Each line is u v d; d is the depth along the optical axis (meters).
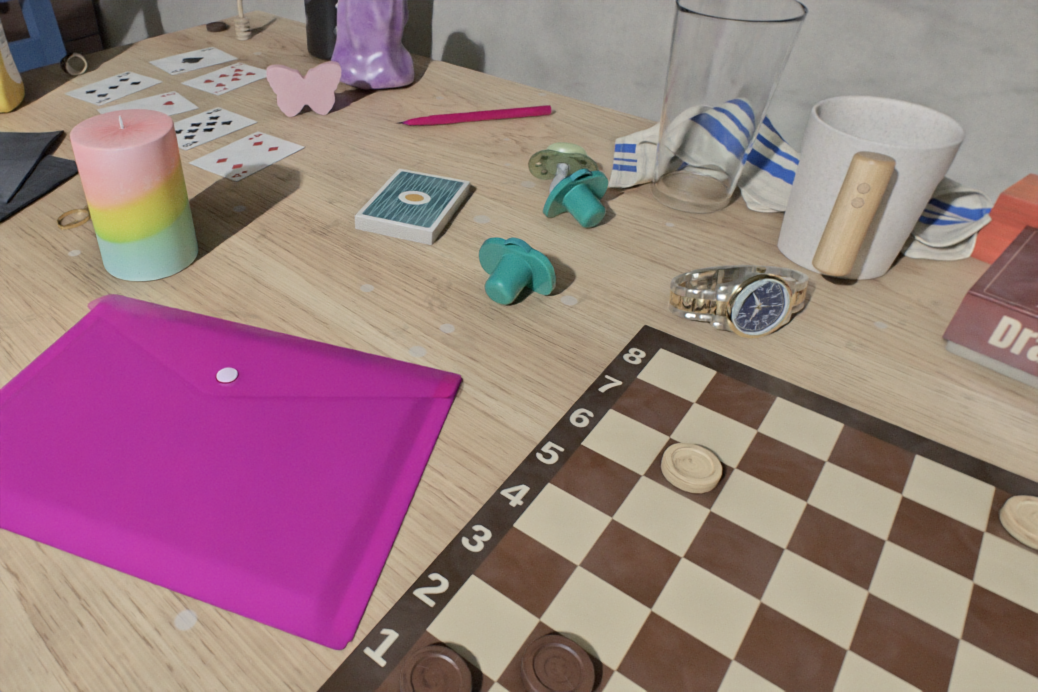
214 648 0.305
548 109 0.745
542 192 0.619
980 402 0.413
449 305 0.494
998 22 0.640
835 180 0.478
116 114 0.507
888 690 0.280
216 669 0.298
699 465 0.361
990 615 0.303
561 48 0.942
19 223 0.592
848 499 0.351
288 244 0.559
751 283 0.445
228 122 0.748
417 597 0.314
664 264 0.529
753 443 0.380
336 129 0.732
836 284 0.506
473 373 0.439
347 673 0.288
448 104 0.780
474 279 0.518
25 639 0.310
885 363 0.440
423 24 1.080
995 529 0.336
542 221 0.581
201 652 0.304
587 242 0.554
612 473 0.366
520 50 0.985
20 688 0.294
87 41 1.703
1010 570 0.319
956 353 0.444
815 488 0.356
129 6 1.631
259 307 0.495
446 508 0.360
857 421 0.391
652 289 0.504
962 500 0.349
